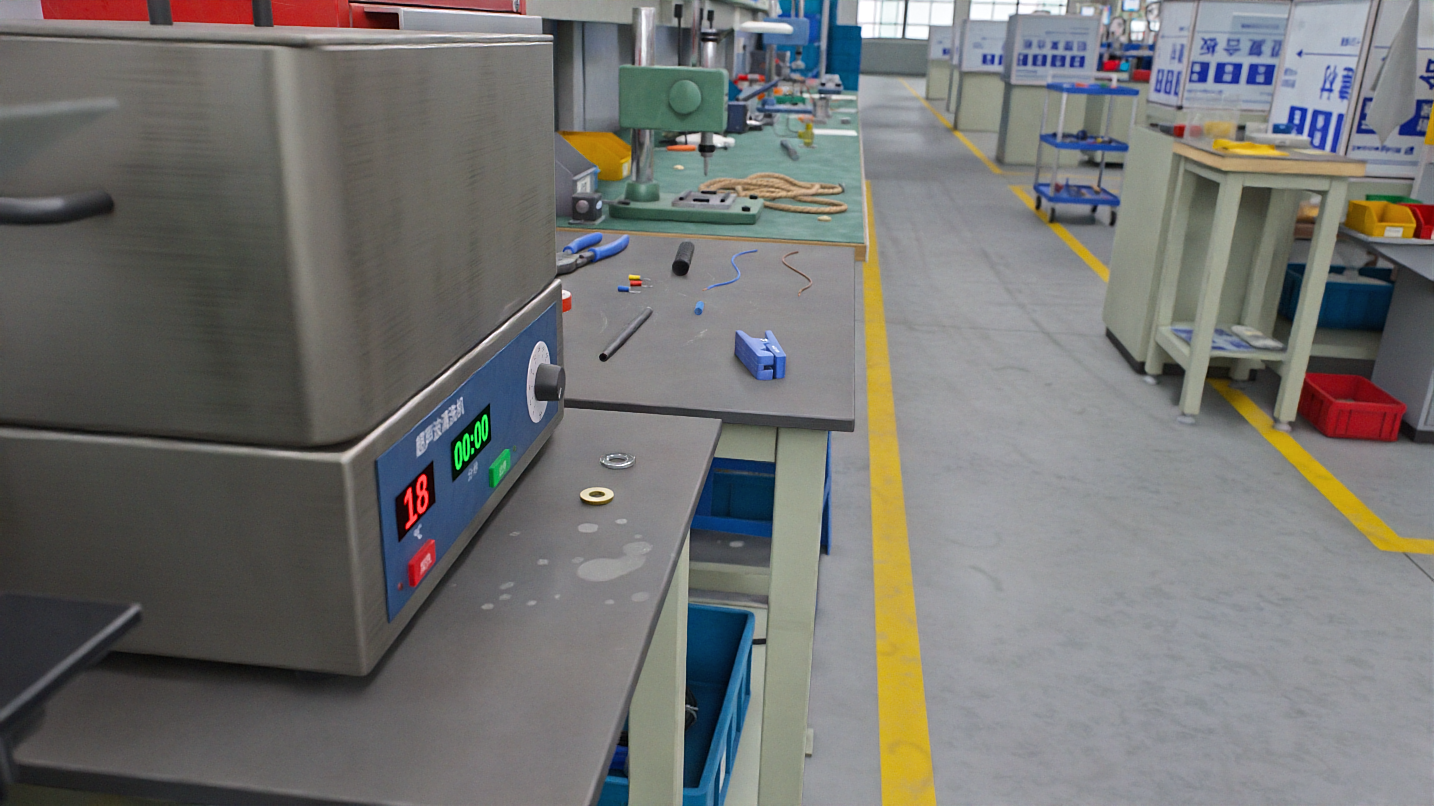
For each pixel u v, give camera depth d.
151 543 0.439
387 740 0.429
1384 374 3.258
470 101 0.519
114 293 0.404
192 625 0.449
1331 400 3.088
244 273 0.394
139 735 0.427
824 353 0.971
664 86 1.718
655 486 0.676
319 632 0.442
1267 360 3.257
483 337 0.569
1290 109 3.686
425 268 0.478
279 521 0.427
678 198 1.783
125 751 0.418
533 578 0.559
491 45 0.544
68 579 0.450
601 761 0.422
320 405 0.411
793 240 1.616
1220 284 3.036
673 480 0.686
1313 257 2.987
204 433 0.419
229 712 0.443
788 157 2.681
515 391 0.625
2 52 0.378
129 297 0.403
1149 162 3.652
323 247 0.394
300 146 0.379
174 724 0.434
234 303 0.399
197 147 0.381
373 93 0.413
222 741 0.425
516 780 0.409
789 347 0.986
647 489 0.671
